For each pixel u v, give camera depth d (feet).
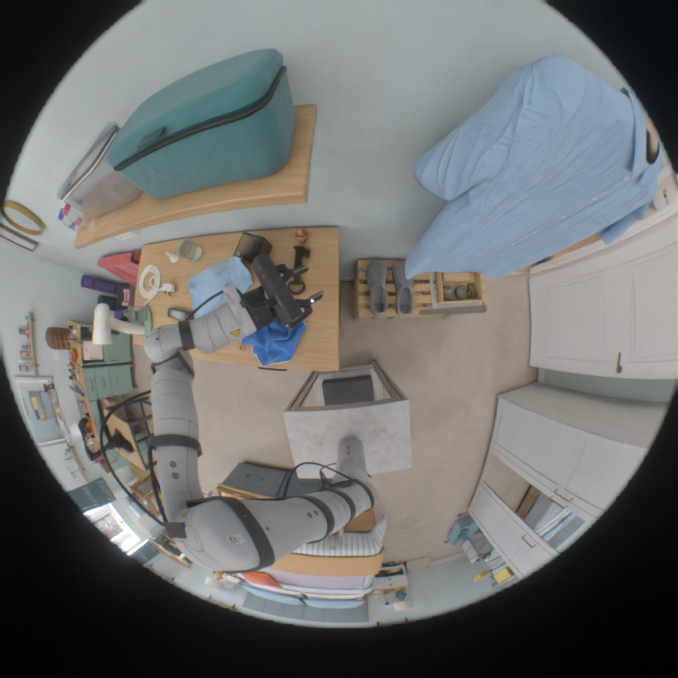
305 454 2.031
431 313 3.202
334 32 0.403
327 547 2.143
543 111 0.275
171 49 0.256
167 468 0.386
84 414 1.967
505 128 0.412
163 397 0.606
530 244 1.291
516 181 0.580
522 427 3.085
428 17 0.275
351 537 2.506
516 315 4.927
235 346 1.983
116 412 3.166
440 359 4.784
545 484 1.473
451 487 3.947
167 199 0.702
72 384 2.134
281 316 1.105
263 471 3.825
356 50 0.494
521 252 1.495
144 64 0.243
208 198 0.691
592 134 0.225
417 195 1.627
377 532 2.584
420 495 3.951
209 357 1.958
